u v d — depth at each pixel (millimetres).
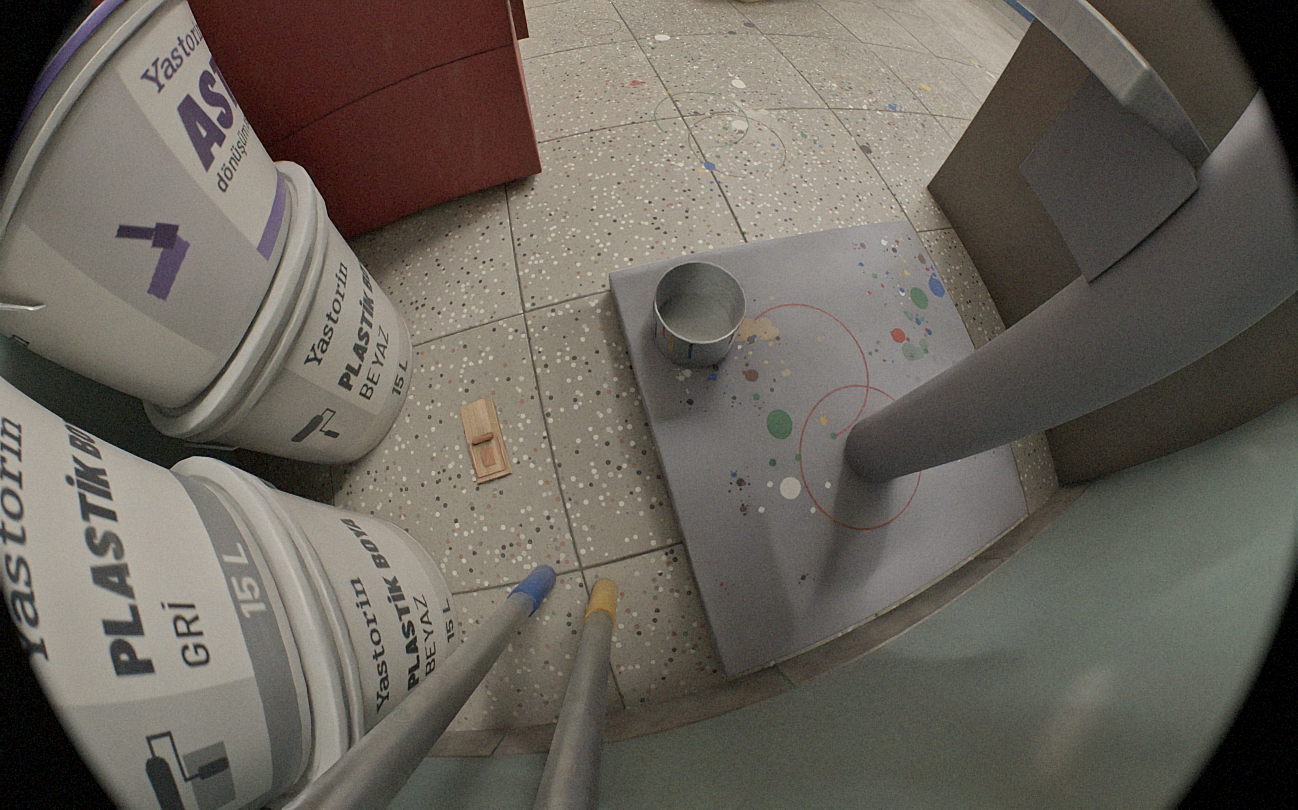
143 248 123
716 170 663
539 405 535
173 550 113
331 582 239
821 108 746
